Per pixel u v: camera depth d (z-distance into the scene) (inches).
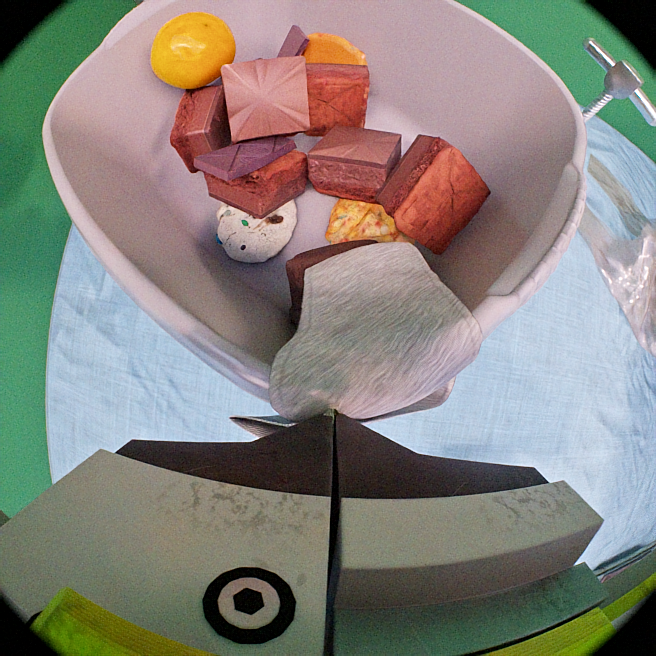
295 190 8.66
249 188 7.27
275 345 4.89
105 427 9.67
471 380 9.46
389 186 7.21
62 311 9.93
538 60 3.88
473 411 9.41
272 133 7.26
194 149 8.07
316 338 4.15
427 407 5.58
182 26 4.62
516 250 4.10
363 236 8.85
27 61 3.55
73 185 4.13
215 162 6.28
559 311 9.47
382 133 7.90
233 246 8.77
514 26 7.07
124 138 7.40
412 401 3.86
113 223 4.58
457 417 9.42
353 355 3.80
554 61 7.95
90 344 9.82
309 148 9.75
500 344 9.48
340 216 8.87
